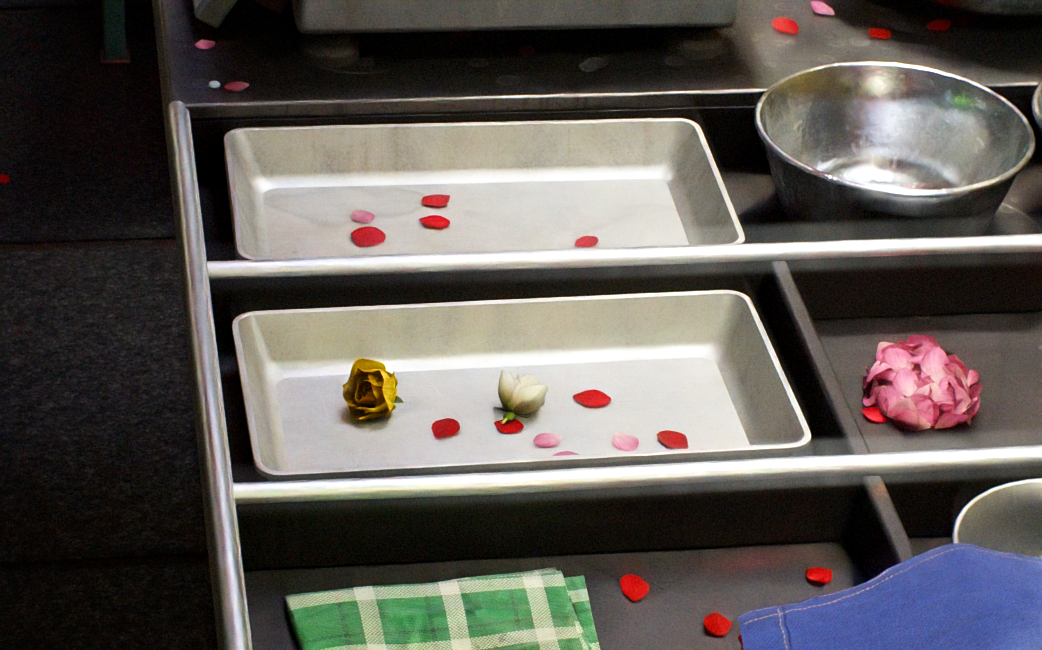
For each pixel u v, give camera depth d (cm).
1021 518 158.3
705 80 195.5
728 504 158.8
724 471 157.7
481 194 190.1
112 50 380.0
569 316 175.5
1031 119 199.1
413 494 155.1
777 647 148.9
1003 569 150.6
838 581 158.4
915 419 170.6
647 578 157.7
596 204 189.8
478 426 169.1
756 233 190.1
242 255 175.7
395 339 173.8
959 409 172.0
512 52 197.6
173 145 183.9
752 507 159.2
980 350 179.3
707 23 196.2
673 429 169.9
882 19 204.9
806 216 184.9
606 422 170.1
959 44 202.2
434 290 175.7
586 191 191.2
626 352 176.2
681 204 190.0
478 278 175.7
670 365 175.7
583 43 199.3
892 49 201.0
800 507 159.7
